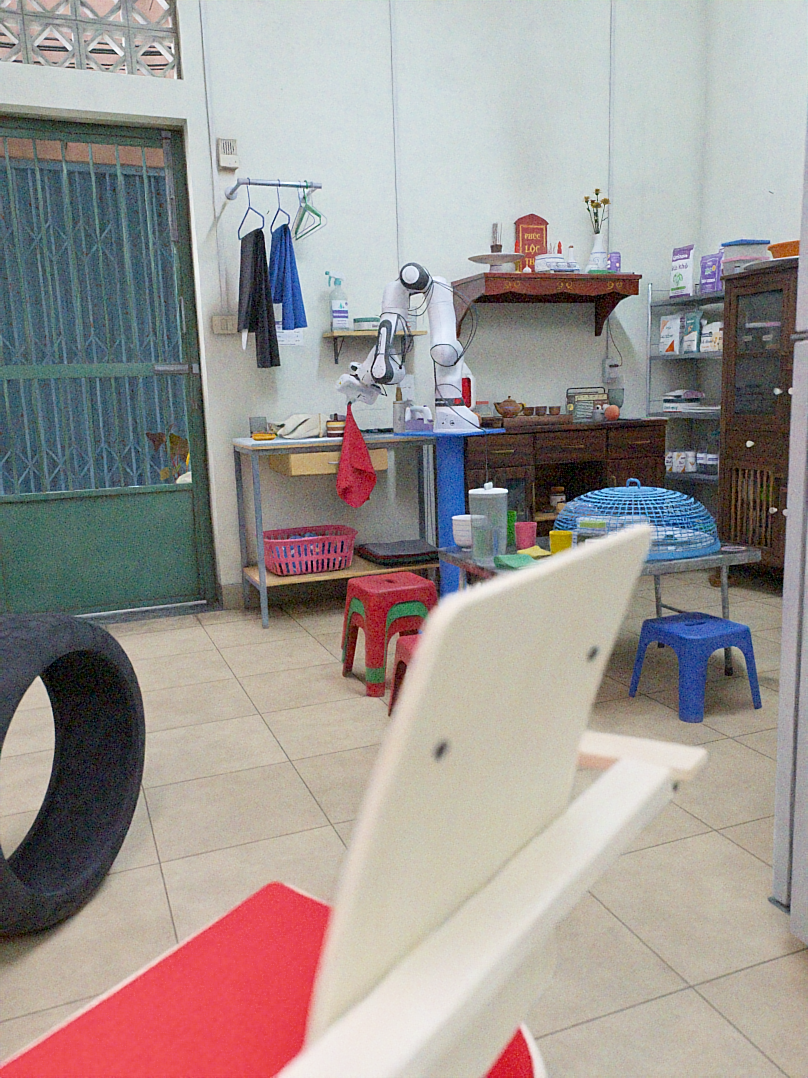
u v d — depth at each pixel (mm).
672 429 5008
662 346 4764
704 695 2647
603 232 4653
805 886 1537
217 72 3838
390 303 3609
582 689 645
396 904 505
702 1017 1435
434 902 551
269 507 4212
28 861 1903
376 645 2927
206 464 4246
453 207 4326
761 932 1646
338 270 4162
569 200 4552
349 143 4092
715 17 4637
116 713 2032
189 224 4038
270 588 4267
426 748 453
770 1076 1314
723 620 2809
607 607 606
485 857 601
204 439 4224
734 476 4176
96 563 4149
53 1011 1502
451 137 4269
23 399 6170
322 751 2523
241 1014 819
